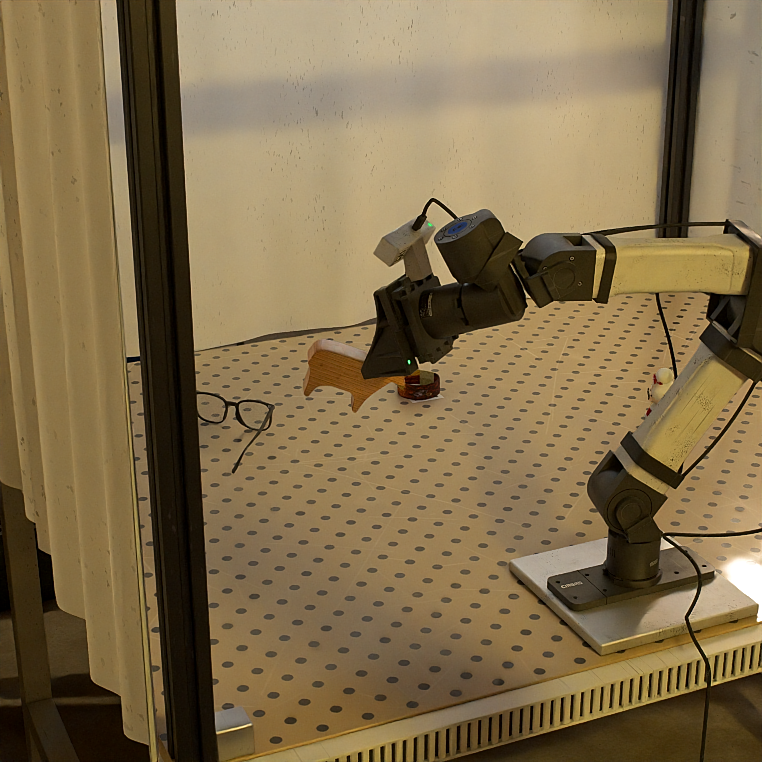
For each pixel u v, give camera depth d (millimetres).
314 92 2516
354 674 1658
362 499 2051
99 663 1626
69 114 1390
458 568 1875
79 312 1470
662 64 2772
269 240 2581
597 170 2800
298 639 1724
